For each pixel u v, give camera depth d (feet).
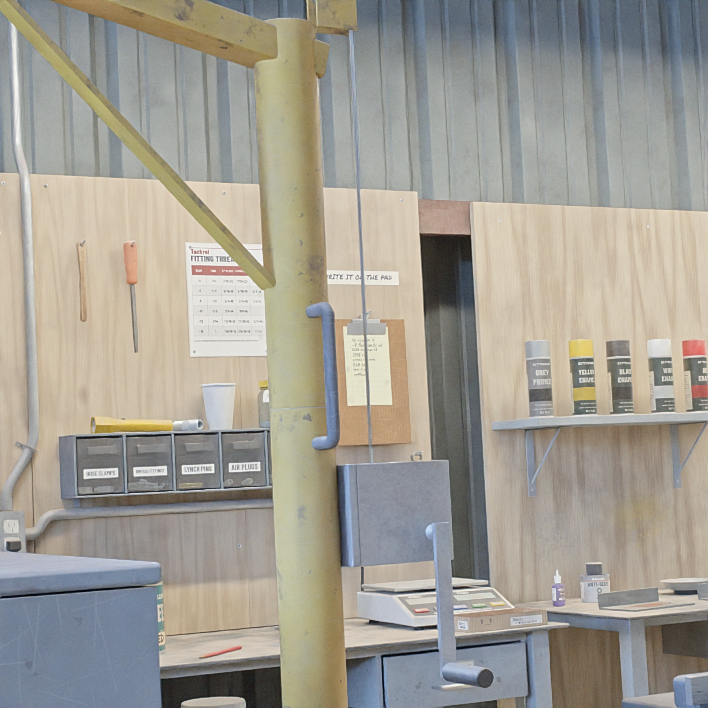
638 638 12.237
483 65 15.044
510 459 13.916
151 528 12.343
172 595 12.372
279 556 7.126
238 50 7.191
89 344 12.245
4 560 4.911
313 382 7.126
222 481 12.268
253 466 12.398
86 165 13.138
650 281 14.801
